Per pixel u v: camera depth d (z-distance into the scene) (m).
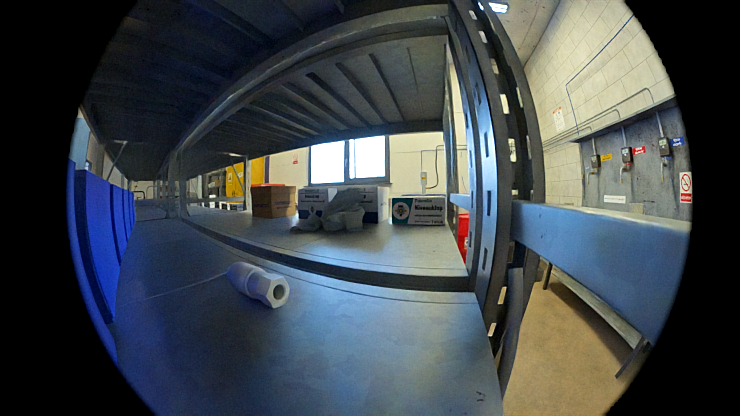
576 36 0.484
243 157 0.987
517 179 0.139
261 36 0.174
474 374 0.057
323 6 0.154
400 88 0.422
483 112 0.127
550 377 0.311
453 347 0.084
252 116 0.453
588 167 0.976
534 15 0.783
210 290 0.118
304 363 0.071
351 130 0.700
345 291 0.169
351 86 0.408
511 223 0.111
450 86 0.442
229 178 3.264
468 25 0.107
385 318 0.124
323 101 0.477
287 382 0.053
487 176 0.136
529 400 0.251
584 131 0.962
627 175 0.433
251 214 0.781
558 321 0.718
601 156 0.755
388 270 0.222
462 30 0.119
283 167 3.332
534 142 0.101
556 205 0.061
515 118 0.135
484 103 0.120
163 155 0.531
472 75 0.135
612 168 0.620
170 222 0.385
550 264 1.208
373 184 2.731
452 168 0.574
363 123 0.627
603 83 0.460
